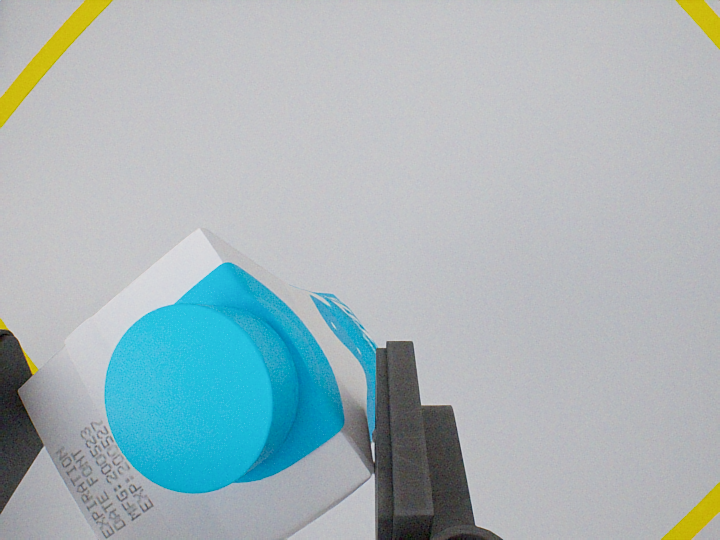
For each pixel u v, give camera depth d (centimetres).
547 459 36.2
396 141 36.3
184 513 8.1
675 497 35.6
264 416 6.8
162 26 37.1
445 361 36.5
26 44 38.0
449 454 7.5
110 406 7.1
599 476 36.0
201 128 37.1
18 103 38.1
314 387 8.2
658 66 34.9
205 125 37.1
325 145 36.6
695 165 34.9
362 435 8.6
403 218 36.4
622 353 35.7
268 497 8.1
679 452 35.5
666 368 35.5
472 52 35.8
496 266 36.1
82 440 8.7
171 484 6.8
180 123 37.2
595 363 35.8
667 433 35.6
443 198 36.2
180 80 37.1
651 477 35.7
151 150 37.4
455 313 36.3
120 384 7.1
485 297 36.2
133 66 37.4
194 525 8.1
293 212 36.9
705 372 35.3
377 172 36.4
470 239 36.1
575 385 35.9
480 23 35.7
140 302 8.9
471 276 36.2
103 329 8.9
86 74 37.6
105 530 8.4
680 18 34.6
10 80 38.1
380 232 36.5
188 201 37.3
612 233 35.5
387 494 6.0
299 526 8.0
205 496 8.2
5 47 38.1
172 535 8.3
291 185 36.8
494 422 36.4
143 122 37.4
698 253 35.1
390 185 36.4
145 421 7.0
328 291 36.8
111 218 37.7
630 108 35.2
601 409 35.8
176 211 37.4
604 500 36.0
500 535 36.5
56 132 37.9
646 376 35.6
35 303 38.4
